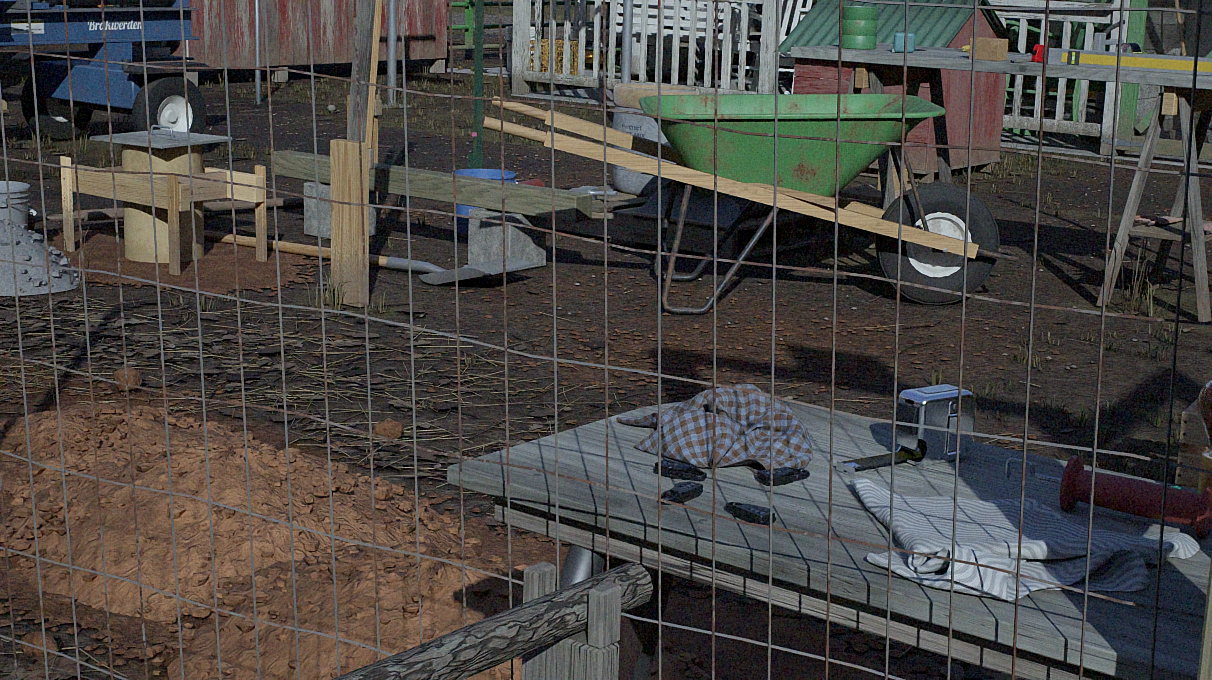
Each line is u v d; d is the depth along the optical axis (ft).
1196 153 18.023
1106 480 5.403
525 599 3.918
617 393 14.637
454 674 3.542
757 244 21.666
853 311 18.189
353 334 16.388
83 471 11.610
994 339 17.080
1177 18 31.523
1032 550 4.921
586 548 5.552
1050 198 26.970
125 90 27.985
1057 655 4.488
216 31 41.099
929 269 18.556
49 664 8.898
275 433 13.178
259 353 15.601
